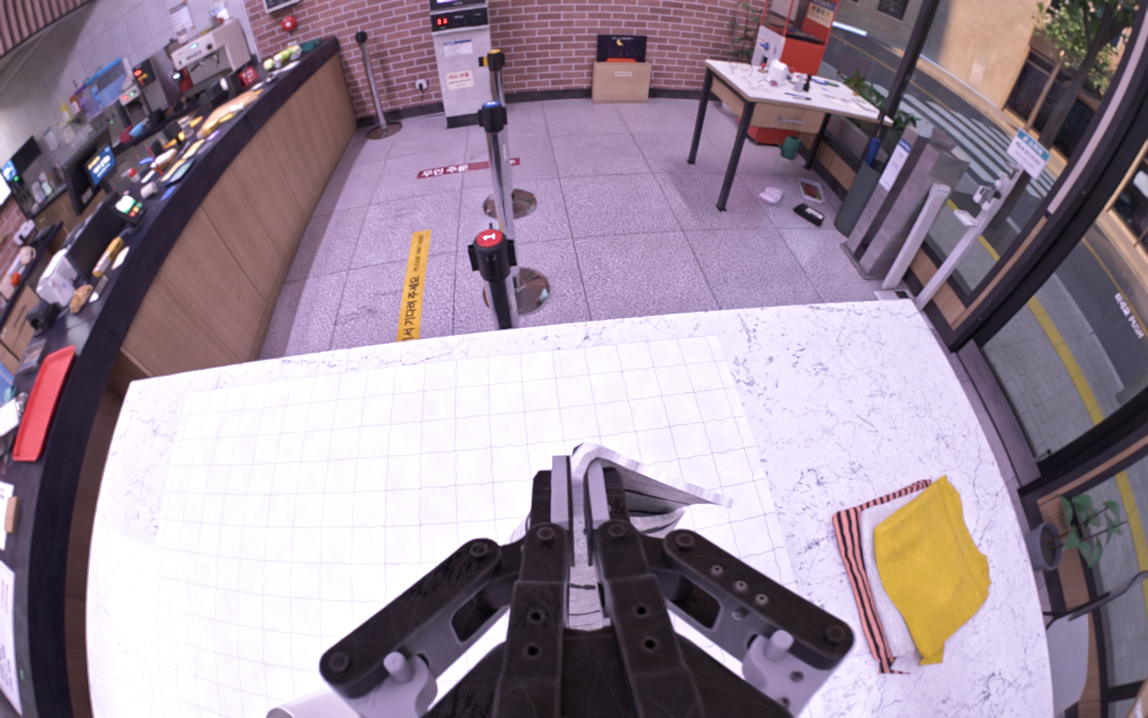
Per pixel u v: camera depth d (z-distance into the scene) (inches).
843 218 89.61
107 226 32.16
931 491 21.13
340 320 70.85
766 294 78.28
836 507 22.14
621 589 3.51
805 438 24.69
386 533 20.37
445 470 22.71
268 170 66.92
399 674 2.77
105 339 27.72
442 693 15.98
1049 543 41.51
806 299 78.29
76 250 26.36
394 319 71.30
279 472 21.64
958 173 58.45
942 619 16.63
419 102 116.31
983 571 18.62
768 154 112.23
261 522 19.69
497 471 22.88
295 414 23.94
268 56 84.17
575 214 89.07
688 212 91.54
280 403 24.29
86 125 61.01
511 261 32.78
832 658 2.78
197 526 18.70
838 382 27.13
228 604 16.50
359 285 75.84
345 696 2.52
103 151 31.02
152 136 68.61
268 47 81.70
